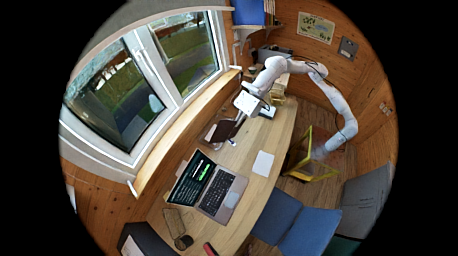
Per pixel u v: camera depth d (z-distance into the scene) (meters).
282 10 0.715
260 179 0.603
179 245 0.417
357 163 0.994
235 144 0.733
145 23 0.124
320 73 0.359
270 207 0.722
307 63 0.343
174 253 0.386
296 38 1.025
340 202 0.824
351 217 0.454
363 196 0.437
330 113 1.618
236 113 0.889
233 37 0.641
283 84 0.859
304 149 1.364
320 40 0.797
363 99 0.678
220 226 0.485
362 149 0.948
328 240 0.214
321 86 0.418
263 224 0.647
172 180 0.661
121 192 0.339
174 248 0.401
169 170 0.669
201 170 0.561
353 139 1.121
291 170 0.945
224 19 0.457
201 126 0.829
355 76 0.763
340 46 0.609
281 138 0.719
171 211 0.444
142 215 0.493
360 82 0.701
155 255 0.275
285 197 0.738
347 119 0.408
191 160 0.497
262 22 0.439
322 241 0.238
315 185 1.076
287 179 1.206
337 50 0.719
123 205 0.347
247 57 0.991
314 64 0.341
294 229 0.520
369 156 0.726
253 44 0.965
